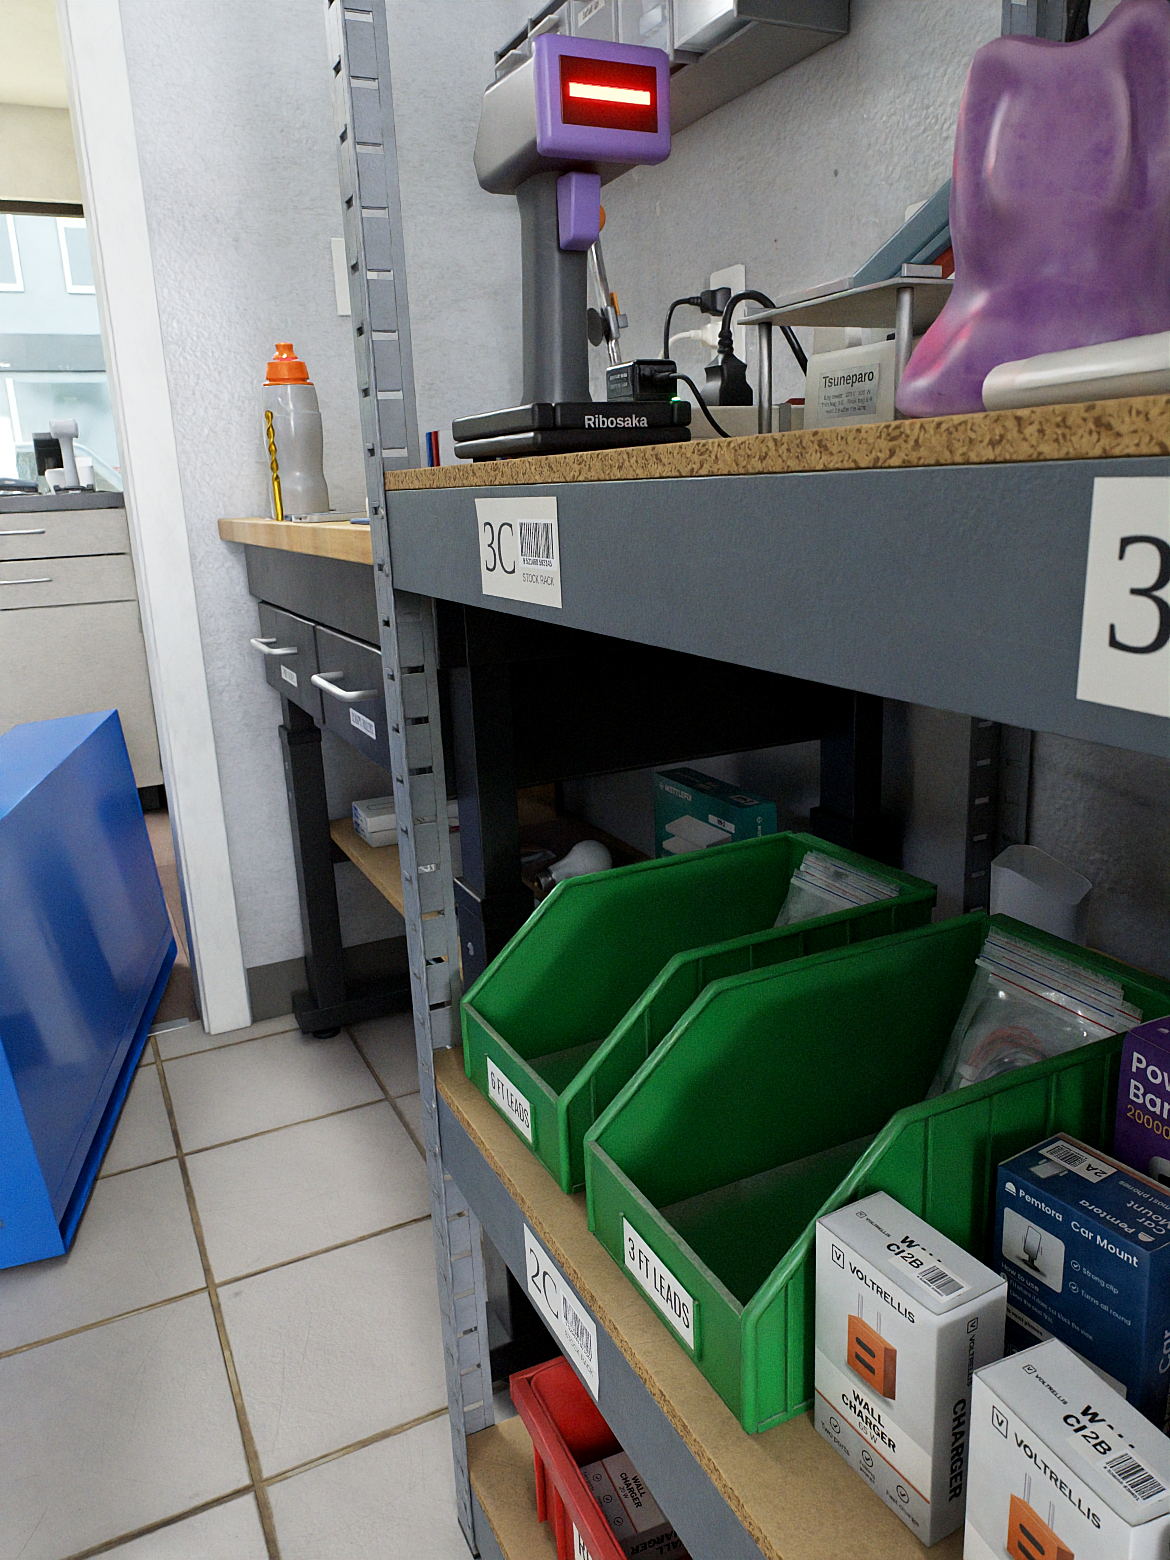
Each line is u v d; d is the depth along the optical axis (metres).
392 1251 1.358
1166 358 0.264
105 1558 0.979
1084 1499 0.362
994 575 0.280
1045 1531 0.381
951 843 1.181
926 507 0.298
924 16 1.051
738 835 1.270
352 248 0.722
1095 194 0.327
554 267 0.594
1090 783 1.009
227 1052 1.863
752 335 1.364
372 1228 1.402
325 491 1.460
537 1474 0.875
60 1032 1.478
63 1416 1.134
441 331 1.862
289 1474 1.057
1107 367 0.281
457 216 1.835
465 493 0.609
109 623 3.138
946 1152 0.539
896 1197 0.530
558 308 0.601
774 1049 0.694
